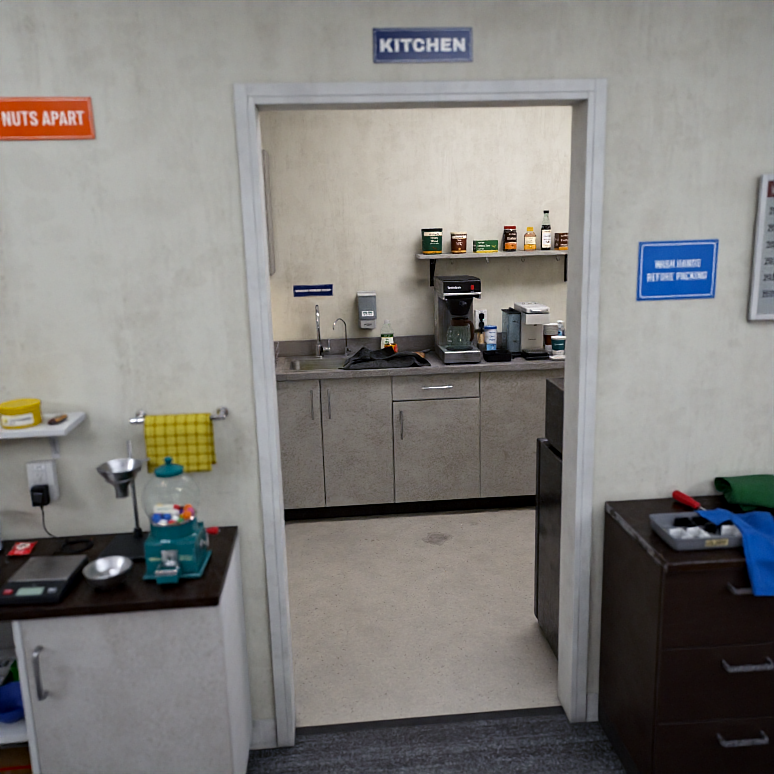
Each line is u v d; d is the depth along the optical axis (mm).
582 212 2205
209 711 1972
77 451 2220
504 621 3195
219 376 2209
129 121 2038
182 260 2129
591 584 2466
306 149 4279
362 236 4412
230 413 2236
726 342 2326
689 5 2102
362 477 4209
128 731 1964
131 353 2172
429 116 4300
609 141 2162
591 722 2561
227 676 1982
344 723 2586
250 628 2392
